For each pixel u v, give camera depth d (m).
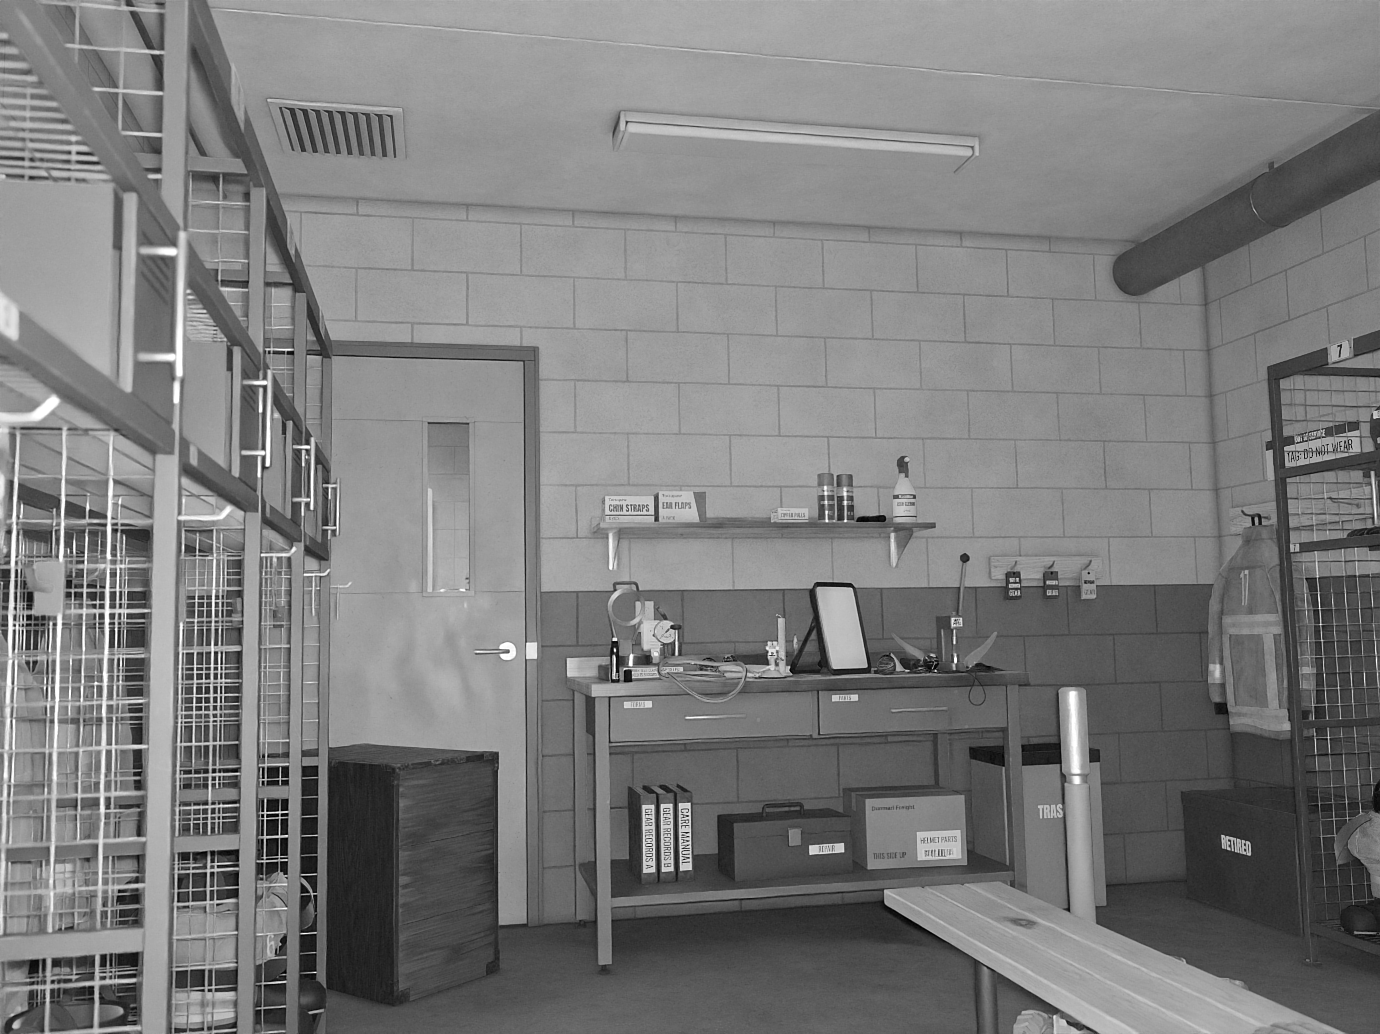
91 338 1.154
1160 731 4.916
